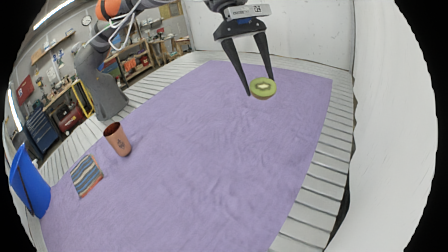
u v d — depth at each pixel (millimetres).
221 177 470
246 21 312
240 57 1152
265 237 327
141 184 488
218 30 316
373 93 327
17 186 236
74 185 491
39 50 1644
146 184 486
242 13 265
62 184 521
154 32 4262
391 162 150
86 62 640
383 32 198
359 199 258
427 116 57
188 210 408
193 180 476
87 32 2743
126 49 3543
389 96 192
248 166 481
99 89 763
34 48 1538
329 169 426
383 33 200
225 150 540
